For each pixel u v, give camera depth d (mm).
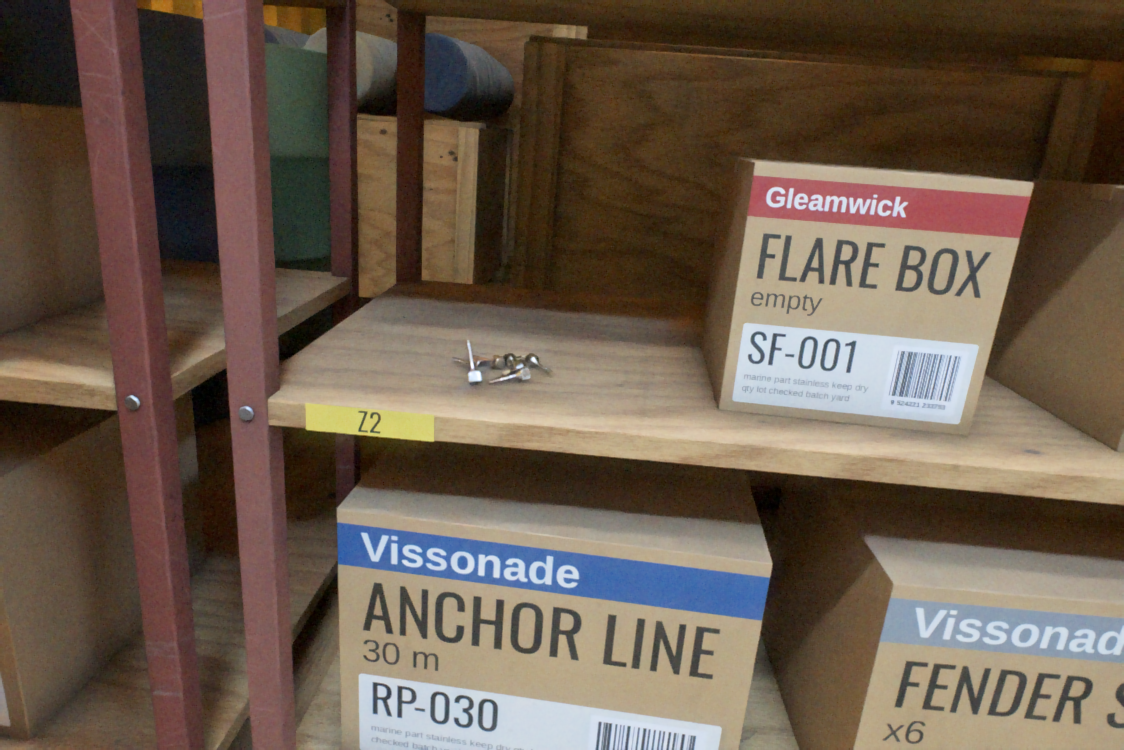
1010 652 617
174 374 607
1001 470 543
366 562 668
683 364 733
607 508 690
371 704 715
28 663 722
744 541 650
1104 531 715
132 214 529
